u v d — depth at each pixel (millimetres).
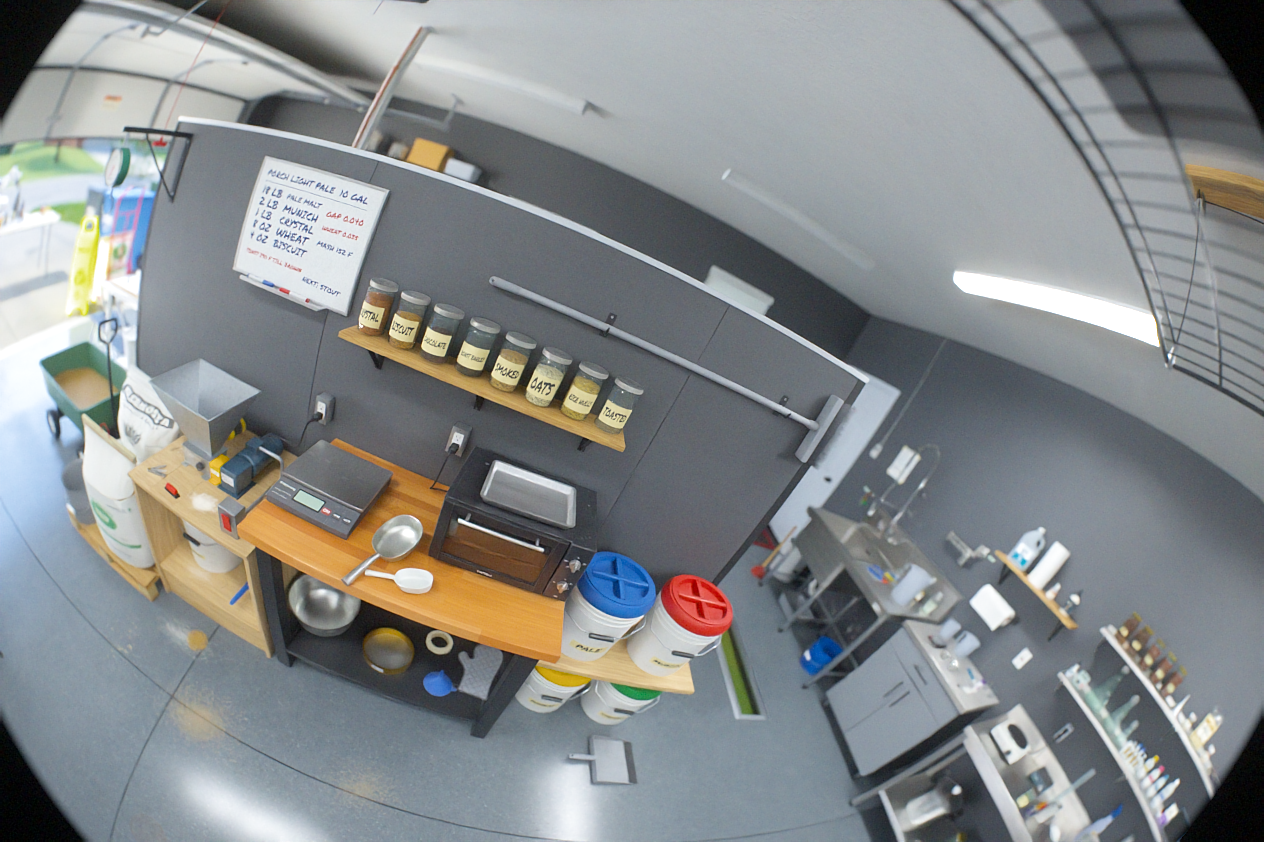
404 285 1169
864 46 680
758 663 2481
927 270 2032
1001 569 1924
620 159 3141
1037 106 465
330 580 879
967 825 1030
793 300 4180
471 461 1232
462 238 1129
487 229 1126
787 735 1933
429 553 1095
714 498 1557
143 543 870
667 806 1322
